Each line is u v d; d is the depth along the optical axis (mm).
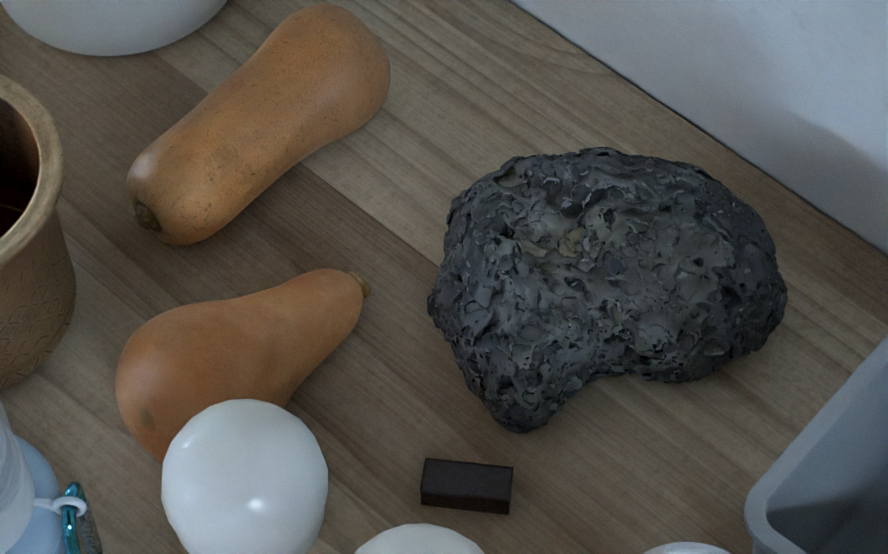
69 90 1019
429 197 978
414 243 964
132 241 968
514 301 882
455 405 915
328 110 957
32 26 1025
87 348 936
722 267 893
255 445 753
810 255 955
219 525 752
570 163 923
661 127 998
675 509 885
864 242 959
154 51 1031
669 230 898
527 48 1027
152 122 1006
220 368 853
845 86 907
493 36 1032
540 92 1012
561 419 910
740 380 919
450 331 907
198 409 850
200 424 764
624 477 894
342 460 901
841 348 927
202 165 934
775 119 957
